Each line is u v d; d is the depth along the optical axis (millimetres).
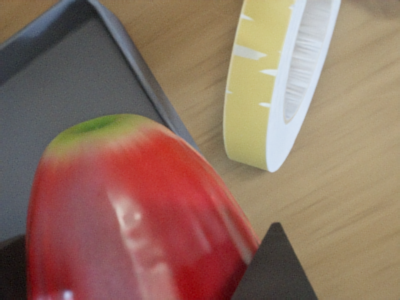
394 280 410
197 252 142
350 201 415
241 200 429
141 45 440
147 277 139
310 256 420
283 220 423
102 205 140
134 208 140
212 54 430
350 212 415
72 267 141
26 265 154
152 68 439
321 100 417
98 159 141
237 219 152
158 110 402
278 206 424
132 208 140
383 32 409
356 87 413
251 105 315
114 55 439
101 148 142
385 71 409
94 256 140
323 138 417
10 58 436
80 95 445
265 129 321
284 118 352
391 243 410
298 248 422
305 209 420
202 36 431
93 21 442
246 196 428
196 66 433
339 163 416
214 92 431
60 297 144
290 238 423
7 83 455
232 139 334
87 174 141
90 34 443
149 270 140
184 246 142
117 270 140
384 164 410
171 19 435
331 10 391
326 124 417
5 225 458
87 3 419
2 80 454
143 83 403
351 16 412
